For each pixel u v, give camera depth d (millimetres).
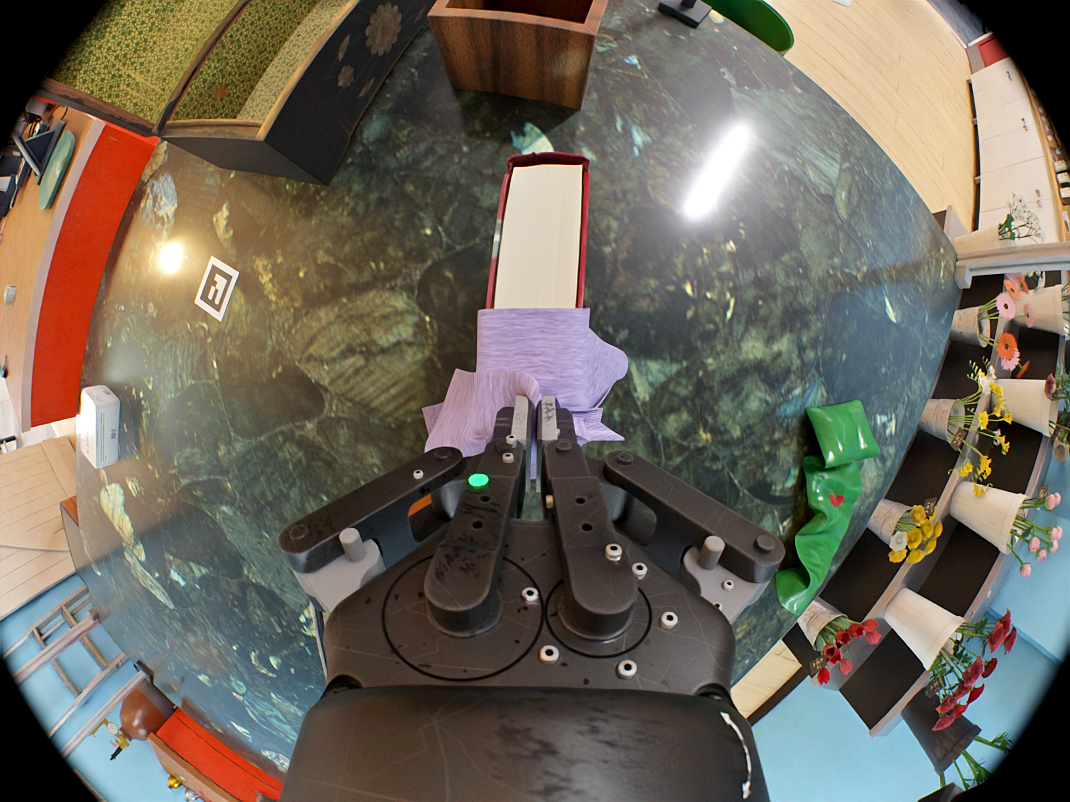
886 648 799
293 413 391
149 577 440
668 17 314
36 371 297
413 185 356
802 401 386
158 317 373
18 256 217
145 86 162
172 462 403
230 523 414
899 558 754
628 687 52
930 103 897
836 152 338
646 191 356
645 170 352
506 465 110
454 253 367
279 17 248
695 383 384
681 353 380
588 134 347
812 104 327
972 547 662
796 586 364
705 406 387
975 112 809
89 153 228
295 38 293
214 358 382
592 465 119
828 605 928
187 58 187
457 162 352
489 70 296
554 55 256
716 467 397
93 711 393
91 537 437
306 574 77
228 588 431
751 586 76
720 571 82
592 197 358
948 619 549
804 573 384
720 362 381
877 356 377
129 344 378
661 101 338
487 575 65
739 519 88
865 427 358
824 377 381
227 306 372
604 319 376
